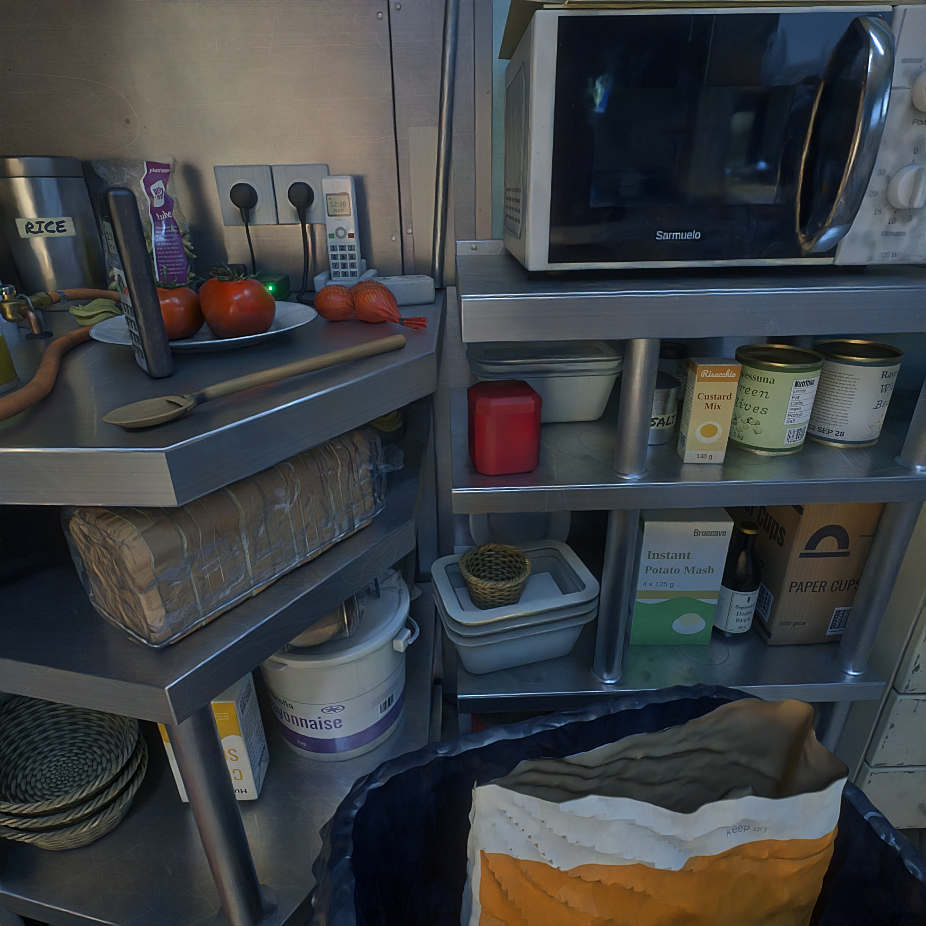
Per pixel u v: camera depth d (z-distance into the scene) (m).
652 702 0.672
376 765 0.801
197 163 0.899
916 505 0.748
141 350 0.524
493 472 0.728
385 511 0.677
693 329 0.631
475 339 0.629
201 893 0.659
